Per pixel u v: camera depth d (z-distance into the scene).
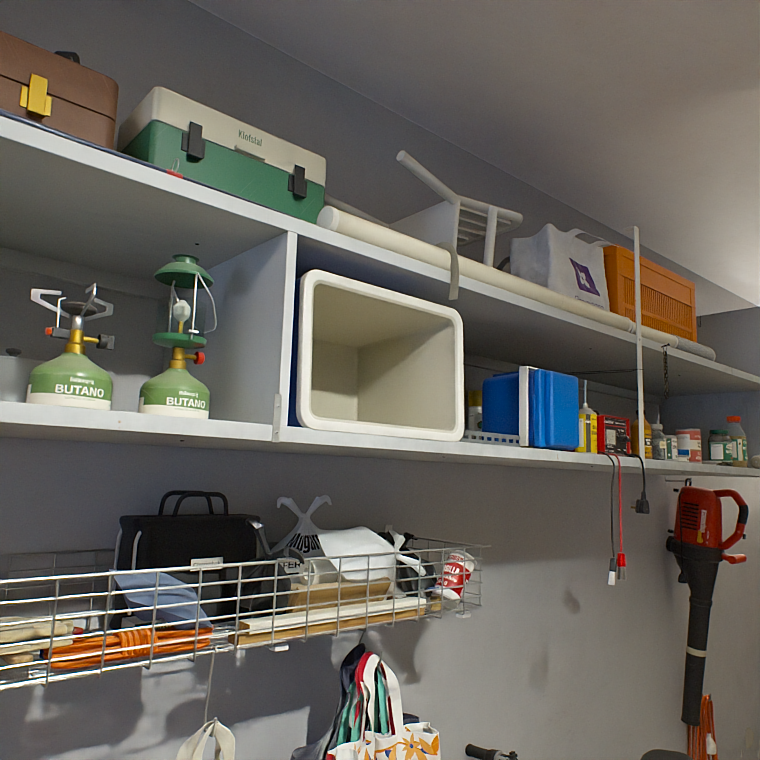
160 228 1.069
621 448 1.753
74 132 0.952
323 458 1.657
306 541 1.481
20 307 1.222
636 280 1.843
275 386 1.030
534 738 2.122
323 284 1.112
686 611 2.917
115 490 1.307
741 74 1.720
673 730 2.738
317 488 1.636
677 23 1.539
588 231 2.643
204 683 1.395
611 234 2.768
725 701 3.096
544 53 1.658
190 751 1.059
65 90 0.949
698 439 2.042
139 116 1.053
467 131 2.039
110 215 1.022
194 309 1.015
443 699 1.864
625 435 1.774
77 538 1.252
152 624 1.023
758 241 2.869
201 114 1.057
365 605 1.339
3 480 1.178
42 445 1.225
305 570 1.385
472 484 2.031
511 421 1.593
